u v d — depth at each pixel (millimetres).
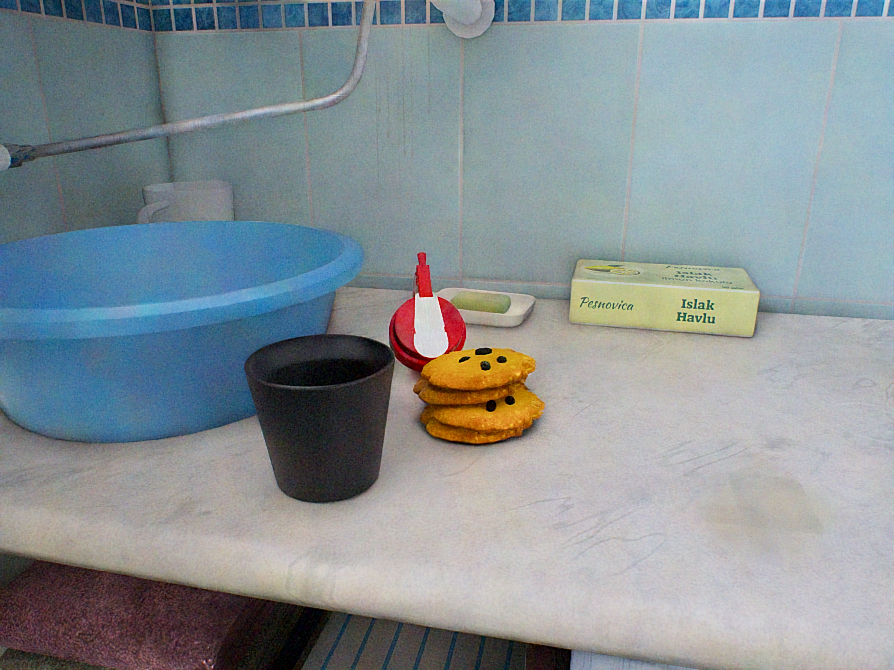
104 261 658
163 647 550
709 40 697
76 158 715
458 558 347
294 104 669
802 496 400
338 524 375
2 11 610
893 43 662
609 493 405
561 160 770
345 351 433
